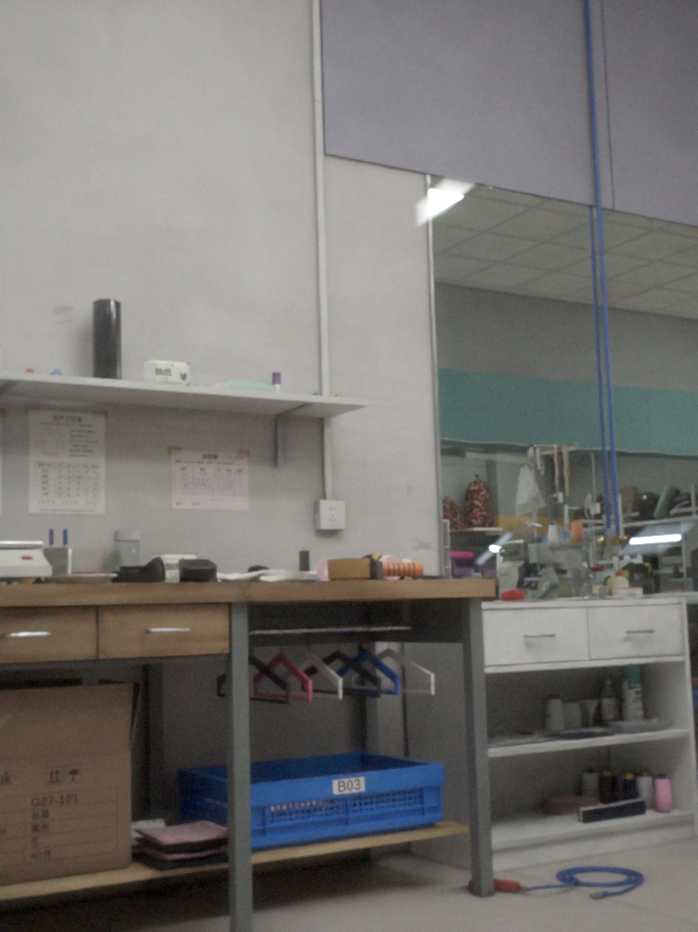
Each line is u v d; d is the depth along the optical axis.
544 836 3.332
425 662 3.514
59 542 3.152
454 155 3.985
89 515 3.203
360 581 2.867
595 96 4.357
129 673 3.205
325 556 3.556
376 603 3.460
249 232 3.561
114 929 2.756
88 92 3.353
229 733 2.692
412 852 3.536
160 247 3.407
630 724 3.593
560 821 3.545
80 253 3.282
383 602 3.426
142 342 3.343
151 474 3.308
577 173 4.263
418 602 3.267
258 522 3.457
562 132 4.250
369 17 3.876
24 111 3.250
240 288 3.522
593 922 2.695
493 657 3.315
